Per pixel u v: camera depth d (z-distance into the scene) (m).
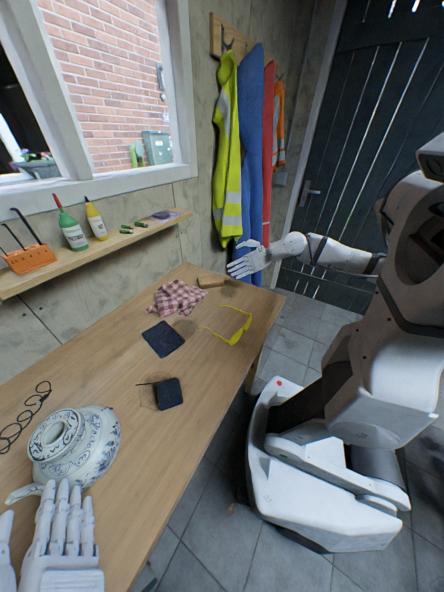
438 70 0.987
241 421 1.213
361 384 0.371
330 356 0.537
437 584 0.771
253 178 1.067
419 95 1.056
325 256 0.618
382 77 1.088
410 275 0.287
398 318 0.287
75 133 0.459
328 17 1.046
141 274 0.791
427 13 0.913
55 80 0.402
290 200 1.637
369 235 1.521
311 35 1.109
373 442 0.449
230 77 0.746
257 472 0.756
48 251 0.446
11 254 0.402
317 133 1.357
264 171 1.190
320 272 1.895
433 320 0.251
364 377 0.370
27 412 0.461
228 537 0.863
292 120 1.342
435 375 0.323
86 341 0.620
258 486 0.719
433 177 0.245
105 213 0.587
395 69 1.051
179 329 0.657
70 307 0.596
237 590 0.762
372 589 0.763
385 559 0.817
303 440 0.665
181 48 0.603
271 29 0.950
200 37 0.649
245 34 0.816
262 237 1.303
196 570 0.797
